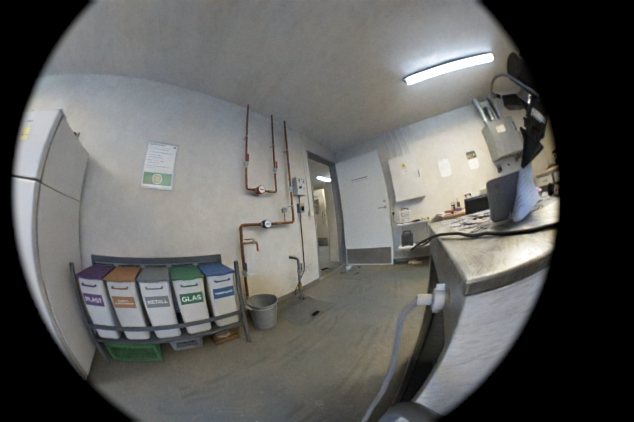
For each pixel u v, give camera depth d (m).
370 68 1.134
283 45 0.948
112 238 0.618
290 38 0.877
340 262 2.795
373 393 0.205
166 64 0.830
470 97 0.894
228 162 1.475
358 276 1.948
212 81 1.234
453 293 0.092
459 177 1.399
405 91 1.344
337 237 3.079
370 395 0.199
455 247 0.139
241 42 0.865
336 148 3.096
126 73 0.661
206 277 0.801
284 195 1.922
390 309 0.927
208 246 1.174
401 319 0.152
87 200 0.492
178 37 0.620
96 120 0.532
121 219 0.705
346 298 1.380
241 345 0.743
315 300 1.467
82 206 0.449
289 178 1.929
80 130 0.408
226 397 0.251
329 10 0.580
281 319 1.136
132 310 0.398
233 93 1.472
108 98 0.591
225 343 0.741
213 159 1.366
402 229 2.115
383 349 0.506
